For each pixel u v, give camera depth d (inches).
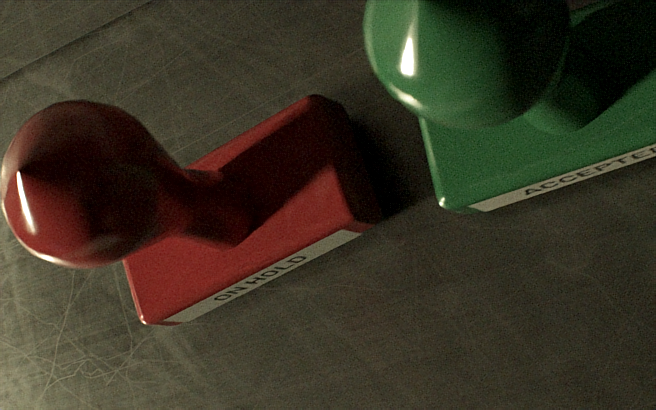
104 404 10.93
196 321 10.47
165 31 11.09
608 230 8.59
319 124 9.25
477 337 9.04
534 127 8.28
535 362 8.76
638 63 7.92
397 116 9.65
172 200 8.30
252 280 9.67
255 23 10.53
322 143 9.21
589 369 8.53
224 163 9.68
